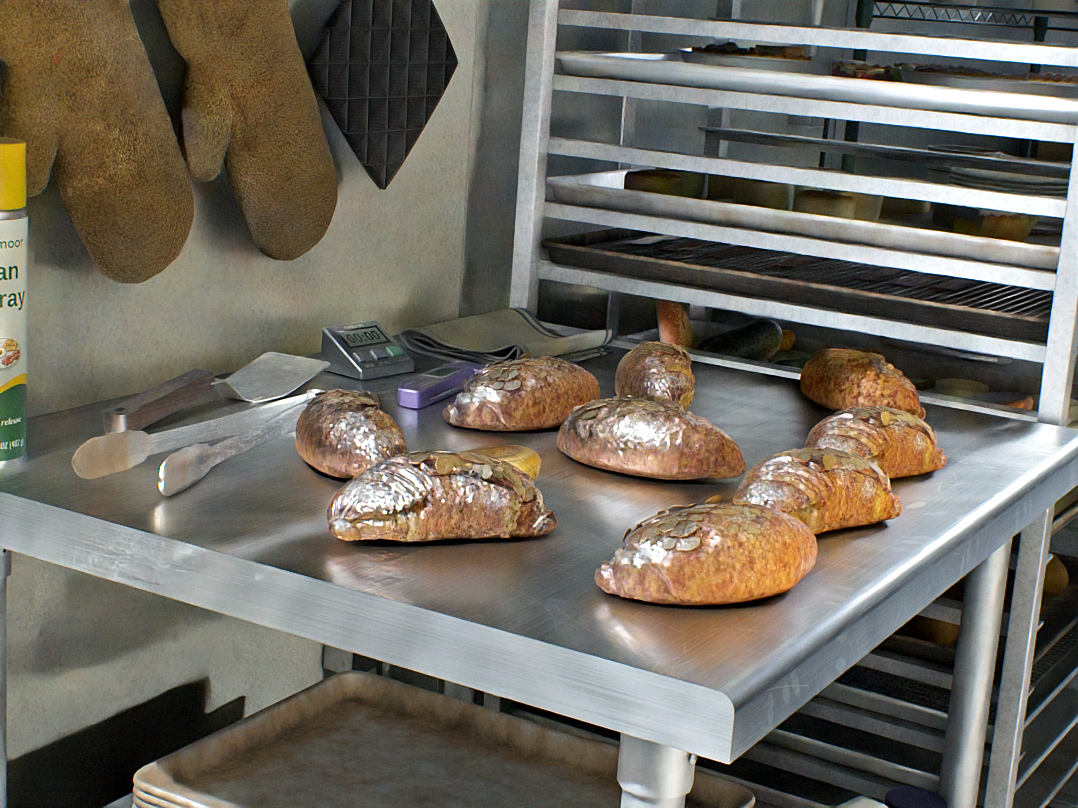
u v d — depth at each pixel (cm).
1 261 136.4
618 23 205.1
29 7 142.5
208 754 160.4
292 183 174.9
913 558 134.1
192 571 125.5
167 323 174.6
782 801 211.9
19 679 165.5
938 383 227.3
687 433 148.5
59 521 131.5
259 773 159.9
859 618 122.8
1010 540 179.2
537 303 237.4
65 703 171.5
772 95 198.1
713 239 203.1
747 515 121.0
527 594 119.8
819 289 197.9
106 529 129.1
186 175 162.4
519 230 213.7
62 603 168.7
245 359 186.0
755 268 214.8
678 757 113.1
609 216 209.8
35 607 165.6
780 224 200.1
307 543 127.2
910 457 154.5
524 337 201.0
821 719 219.7
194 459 138.4
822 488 135.6
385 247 204.5
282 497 137.8
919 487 153.9
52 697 169.8
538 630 113.2
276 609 122.1
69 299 162.5
